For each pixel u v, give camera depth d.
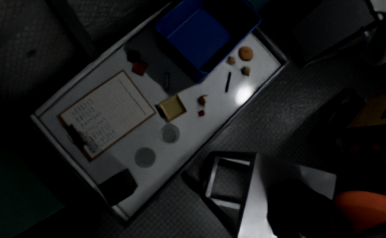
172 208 1.627
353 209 0.526
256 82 0.956
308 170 0.957
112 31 0.866
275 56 0.991
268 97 1.892
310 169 0.959
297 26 1.822
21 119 0.815
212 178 1.572
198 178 1.691
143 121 0.840
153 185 0.822
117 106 0.827
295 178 0.940
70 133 0.777
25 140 0.769
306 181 0.948
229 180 1.737
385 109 1.479
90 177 0.792
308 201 0.742
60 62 0.756
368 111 1.645
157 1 0.940
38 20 0.535
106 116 0.815
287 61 0.966
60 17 0.530
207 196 1.549
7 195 0.584
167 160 0.843
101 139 0.802
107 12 0.747
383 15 0.521
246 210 0.880
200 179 1.693
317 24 1.615
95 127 0.802
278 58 0.992
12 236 0.481
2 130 0.631
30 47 0.586
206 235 1.651
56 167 1.043
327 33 1.561
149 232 1.574
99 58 0.838
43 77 0.742
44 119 0.771
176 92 0.882
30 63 0.633
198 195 1.676
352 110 1.989
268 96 1.893
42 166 0.924
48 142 0.740
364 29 0.585
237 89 0.935
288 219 0.794
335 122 1.995
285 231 0.828
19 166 0.760
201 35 0.930
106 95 0.824
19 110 0.764
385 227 0.460
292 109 1.924
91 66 0.829
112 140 0.809
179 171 0.817
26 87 0.700
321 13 1.538
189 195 1.663
